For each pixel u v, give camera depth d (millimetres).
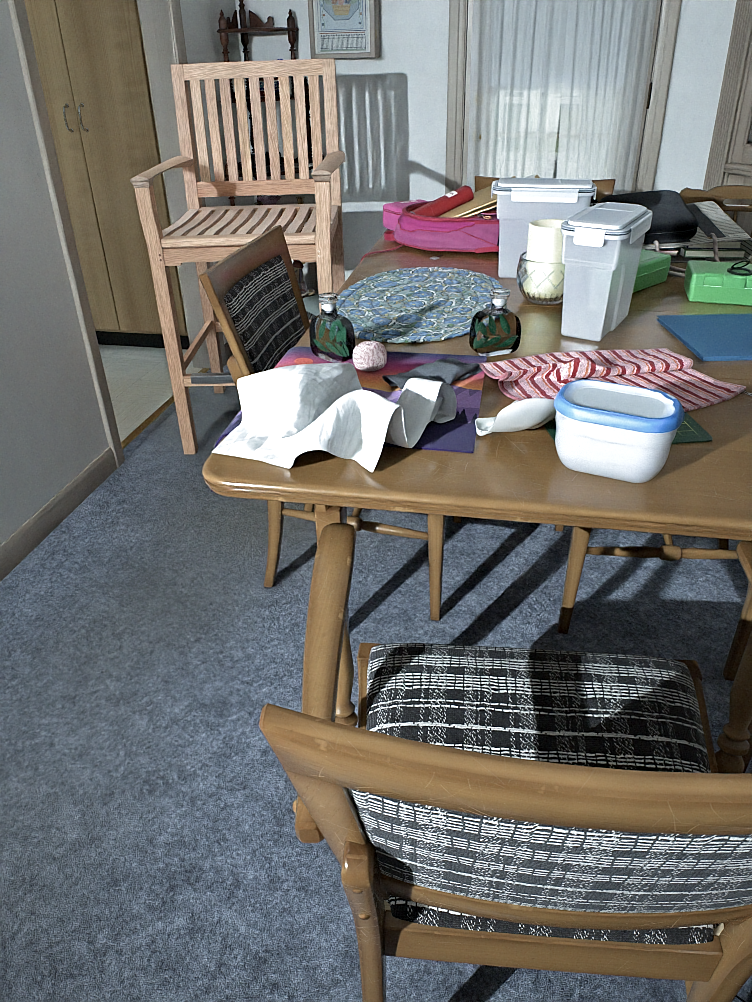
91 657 1771
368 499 987
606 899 630
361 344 1306
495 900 680
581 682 1053
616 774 465
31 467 2134
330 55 3014
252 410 1131
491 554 2089
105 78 2857
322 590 904
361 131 3233
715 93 2843
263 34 3106
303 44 3093
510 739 973
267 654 1769
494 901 689
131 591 1984
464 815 523
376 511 2293
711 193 2412
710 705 1596
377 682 1083
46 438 2187
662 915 672
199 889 1271
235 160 2609
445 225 2021
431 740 974
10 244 1942
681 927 771
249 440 1092
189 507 2339
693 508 925
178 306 3334
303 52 3110
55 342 2178
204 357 3312
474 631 1820
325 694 764
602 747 955
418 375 1283
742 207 2422
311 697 761
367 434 1035
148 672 1725
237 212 2627
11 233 1940
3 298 1941
